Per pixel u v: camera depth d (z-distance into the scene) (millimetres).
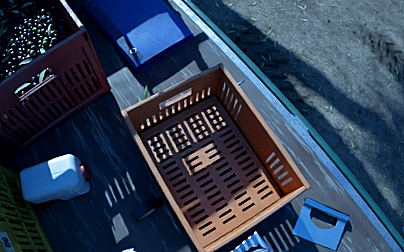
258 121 715
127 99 895
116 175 795
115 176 793
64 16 784
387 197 1444
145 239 729
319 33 1900
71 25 753
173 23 973
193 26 1035
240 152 833
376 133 1608
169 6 1071
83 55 701
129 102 891
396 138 1604
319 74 1750
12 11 794
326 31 1914
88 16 1031
